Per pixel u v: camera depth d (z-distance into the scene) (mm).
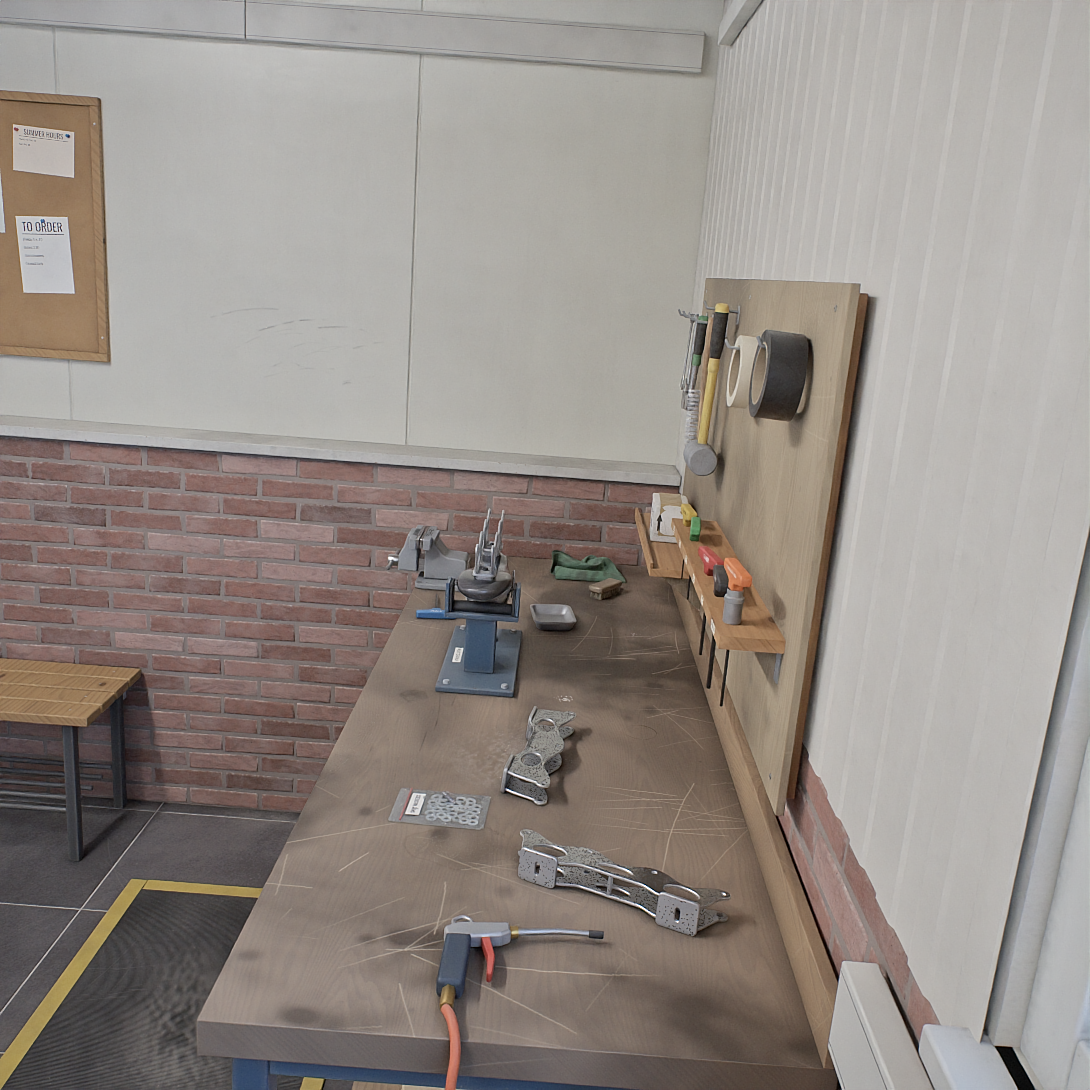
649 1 2728
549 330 2951
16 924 2588
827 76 1500
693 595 2100
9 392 3034
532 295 2928
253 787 3178
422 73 2788
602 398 2997
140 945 2536
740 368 1567
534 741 1691
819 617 1286
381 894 1316
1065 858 722
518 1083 1119
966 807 828
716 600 1485
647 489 2910
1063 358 724
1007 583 783
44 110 2822
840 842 1152
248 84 2804
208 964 2487
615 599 2588
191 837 3025
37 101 2809
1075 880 707
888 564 1066
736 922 1313
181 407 3033
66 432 2888
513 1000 1143
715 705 1904
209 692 3102
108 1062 2169
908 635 991
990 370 842
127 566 3005
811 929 1193
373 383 3002
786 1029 1130
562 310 2936
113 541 2988
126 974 2432
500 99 2798
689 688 2056
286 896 1298
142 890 2751
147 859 2901
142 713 3124
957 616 877
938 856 871
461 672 2021
